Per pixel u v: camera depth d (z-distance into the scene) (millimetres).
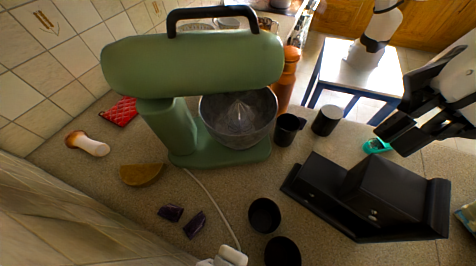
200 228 438
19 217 176
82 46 622
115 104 680
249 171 543
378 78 821
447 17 2117
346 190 355
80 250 172
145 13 797
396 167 324
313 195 437
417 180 310
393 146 247
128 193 508
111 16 676
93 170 550
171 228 455
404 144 235
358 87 788
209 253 424
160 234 448
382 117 873
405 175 315
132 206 487
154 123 388
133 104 676
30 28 498
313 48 2591
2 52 467
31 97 546
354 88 797
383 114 857
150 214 475
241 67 301
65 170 551
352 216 450
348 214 453
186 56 286
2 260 111
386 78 820
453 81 171
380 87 785
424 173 535
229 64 296
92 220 291
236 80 315
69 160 571
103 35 671
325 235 443
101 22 653
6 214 172
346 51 937
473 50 165
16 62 495
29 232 158
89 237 215
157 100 383
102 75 714
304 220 463
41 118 584
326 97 2001
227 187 515
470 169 540
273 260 410
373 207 325
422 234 268
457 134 212
